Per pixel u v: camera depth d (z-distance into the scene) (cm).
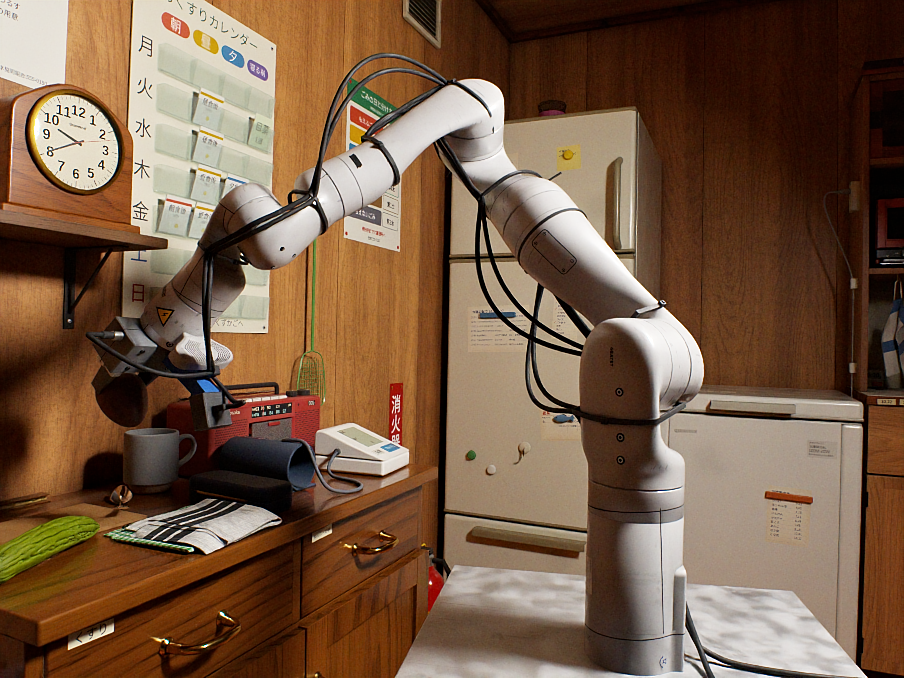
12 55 92.1
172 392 120.3
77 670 61.8
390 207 191.9
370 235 182.2
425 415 215.4
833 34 234.2
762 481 186.5
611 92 266.7
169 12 117.1
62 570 67.6
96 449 106.1
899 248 209.9
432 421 220.3
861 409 176.7
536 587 82.0
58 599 60.2
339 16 166.8
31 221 80.6
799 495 181.9
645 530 60.6
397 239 196.2
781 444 184.7
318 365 156.7
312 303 153.9
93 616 60.3
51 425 99.0
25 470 95.4
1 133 82.5
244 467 105.8
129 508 92.2
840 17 233.3
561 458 203.2
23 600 59.7
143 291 113.4
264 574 86.4
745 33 246.3
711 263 250.1
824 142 235.0
